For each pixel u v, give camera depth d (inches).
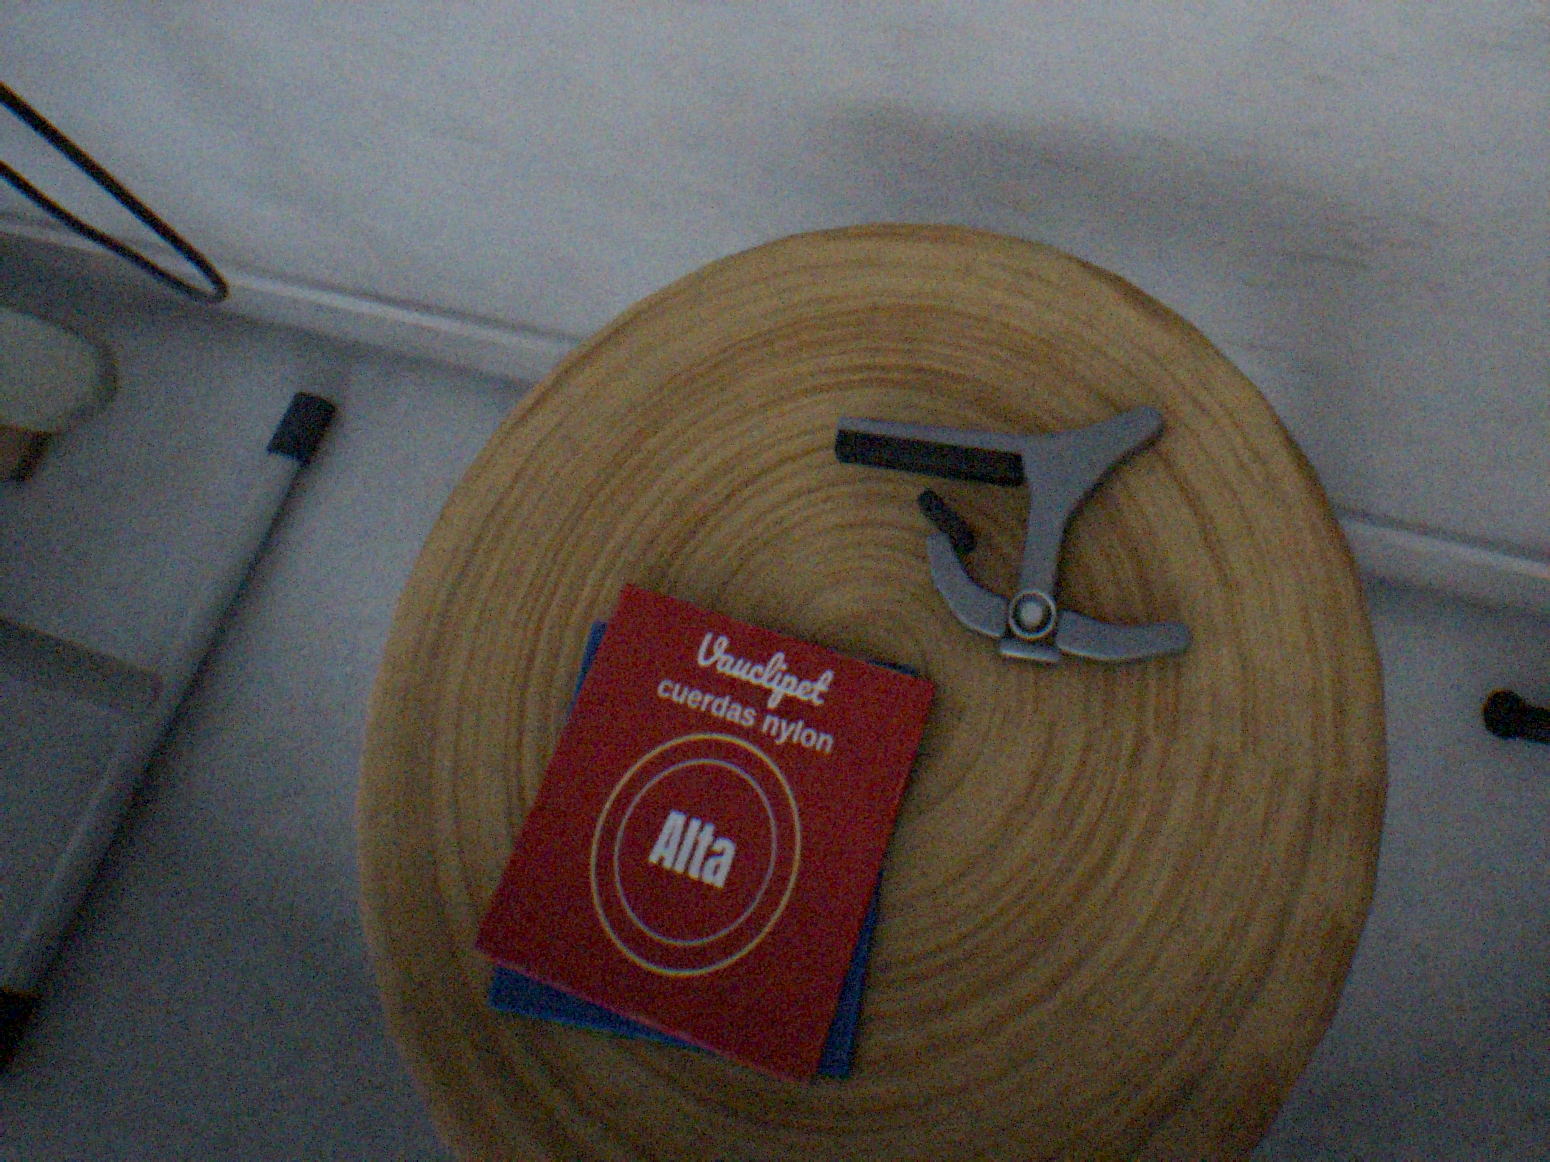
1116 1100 16.26
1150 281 27.21
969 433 20.02
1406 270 24.45
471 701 19.28
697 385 21.38
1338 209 23.43
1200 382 20.59
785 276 22.15
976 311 21.54
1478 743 33.61
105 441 41.21
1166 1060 16.41
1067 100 22.87
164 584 38.80
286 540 39.11
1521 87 19.69
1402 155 21.73
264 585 38.51
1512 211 22.19
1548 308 24.26
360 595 38.10
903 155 25.71
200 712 36.91
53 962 34.16
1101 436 19.87
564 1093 16.82
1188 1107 16.14
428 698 19.34
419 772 18.85
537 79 26.95
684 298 22.11
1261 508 19.57
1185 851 17.53
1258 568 19.17
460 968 17.61
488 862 18.22
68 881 34.24
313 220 36.28
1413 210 22.88
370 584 38.23
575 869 17.70
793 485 20.49
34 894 35.00
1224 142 22.69
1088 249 26.80
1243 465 19.91
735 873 17.50
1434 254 23.80
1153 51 21.21
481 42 26.34
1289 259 25.17
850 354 21.41
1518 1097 30.03
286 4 27.10
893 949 17.33
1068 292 21.53
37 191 31.26
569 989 17.04
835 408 21.01
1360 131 21.51
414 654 19.66
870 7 22.18
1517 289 24.02
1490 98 20.06
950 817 18.04
